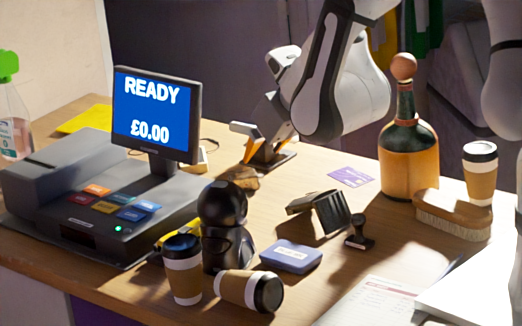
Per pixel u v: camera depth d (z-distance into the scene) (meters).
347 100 1.993
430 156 2.230
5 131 2.581
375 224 2.202
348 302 1.978
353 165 2.424
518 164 1.829
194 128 2.232
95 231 2.180
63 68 2.854
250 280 1.959
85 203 2.274
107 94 2.981
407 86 2.201
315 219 2.243
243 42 3.811
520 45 1.704
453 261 2.042
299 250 2.114
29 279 2.272
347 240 2.137
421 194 2.193
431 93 3.453
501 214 2.183
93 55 2.918
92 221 2.213
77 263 2.190
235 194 2.057
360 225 2.107
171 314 2.005
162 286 2.088
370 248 2.122
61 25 2.820
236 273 1.988
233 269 2.077
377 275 2.045
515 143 3.219
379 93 2.035
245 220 2.247
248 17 3.752
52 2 2.784
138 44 4.171
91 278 2.137
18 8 2.712
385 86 2.046
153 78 2.273
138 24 4.130
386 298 1.976
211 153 2.544
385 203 2.269
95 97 2.894
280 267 2.084
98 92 2.956
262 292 1.939
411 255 2.091
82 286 2.121
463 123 3.257
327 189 2.344
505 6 1.718
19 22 2.723
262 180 2.408
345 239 2.140
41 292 2.263
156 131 2.290
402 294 1.982
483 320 1.856
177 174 2.350
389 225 2.193
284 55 2.165
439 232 2.150
